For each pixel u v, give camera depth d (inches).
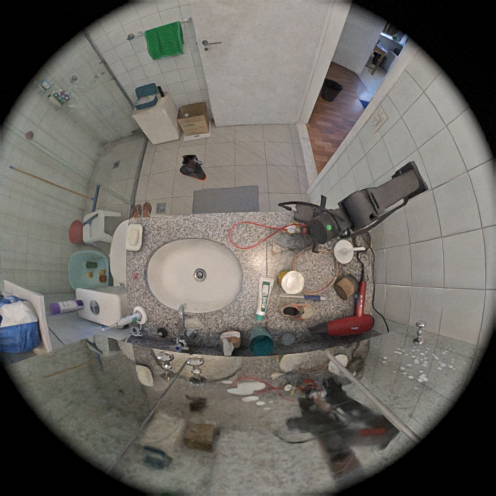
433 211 13.08
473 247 7.24
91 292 29.23
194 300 32.28
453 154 8.06
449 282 10.43
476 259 6.80
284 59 34.02
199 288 32.97
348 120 67.85
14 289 10.91
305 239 26.86
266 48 30.22
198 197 63.41
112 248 44.20
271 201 62.83
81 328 23.79
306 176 63.80
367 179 27.29
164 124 55.95
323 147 65.51
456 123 6.04
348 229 14.12
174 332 25.57
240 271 31.21
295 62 34.73
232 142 66.62
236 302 25.99
